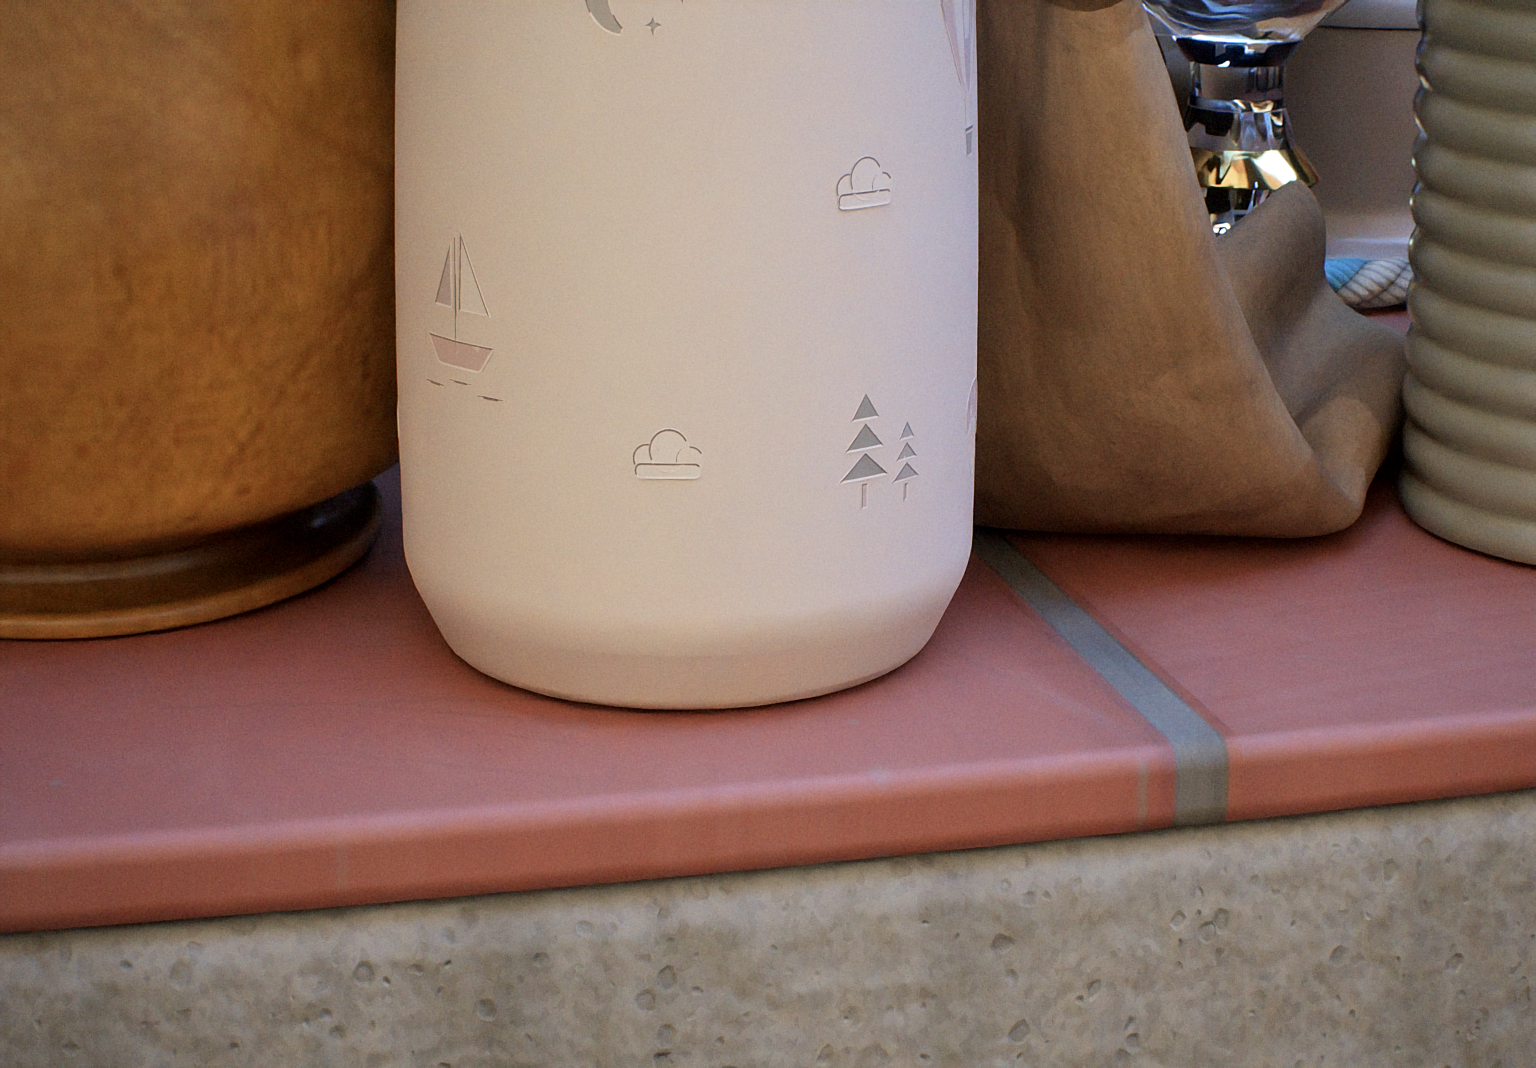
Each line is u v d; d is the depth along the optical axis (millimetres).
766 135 369
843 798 369
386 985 358
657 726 385
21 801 357
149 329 394
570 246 372
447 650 414
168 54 390
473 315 381
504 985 362
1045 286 428
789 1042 373
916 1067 378
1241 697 396
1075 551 460
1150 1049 386
